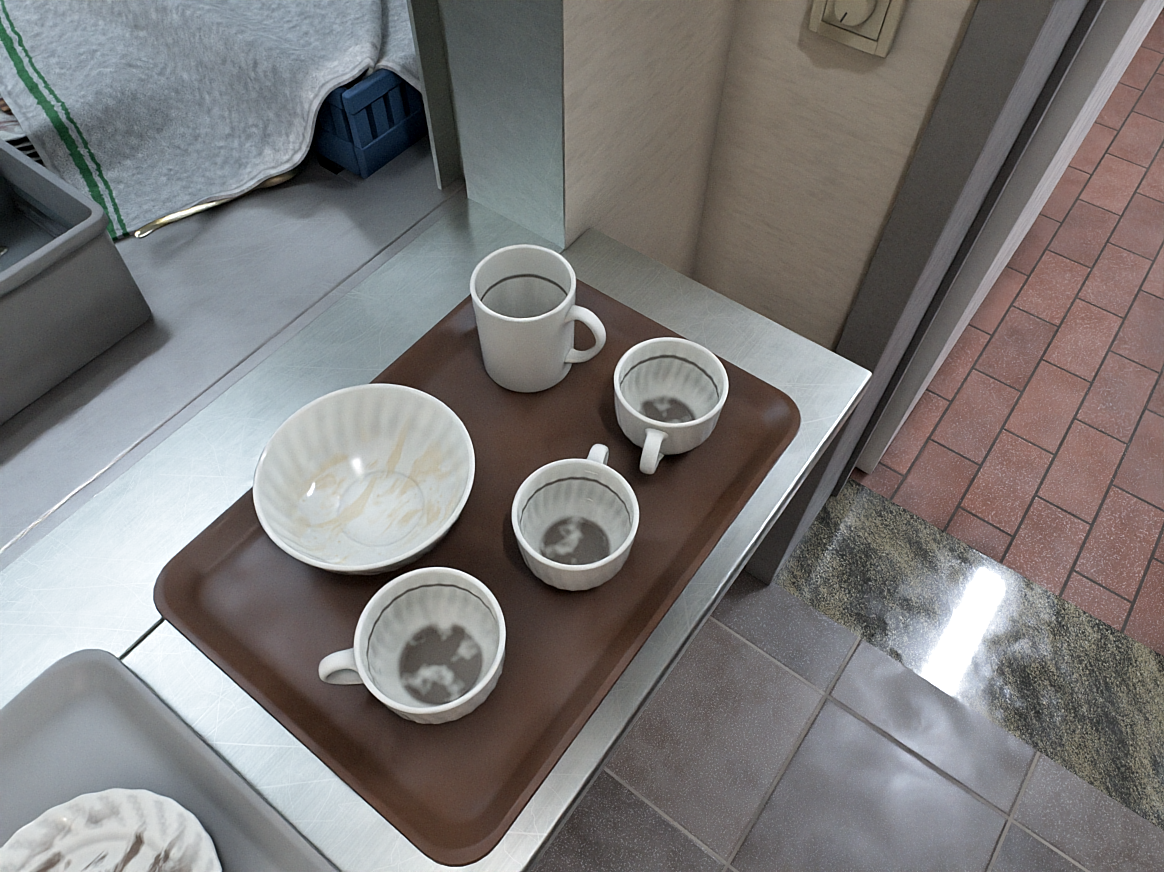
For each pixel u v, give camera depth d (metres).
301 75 0.792
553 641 0.555
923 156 0.782
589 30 0.625
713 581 0.584
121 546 0.598
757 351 0.703
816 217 0.922
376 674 0.517
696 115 0.861
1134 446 1.734
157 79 0.882
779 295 1.039
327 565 0.519
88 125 0.833
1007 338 1.899
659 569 0.585
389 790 0.496
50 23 0.919
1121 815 1.333
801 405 0.671
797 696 1.438
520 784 0.496
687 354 0.631
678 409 0.656
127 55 0.882
